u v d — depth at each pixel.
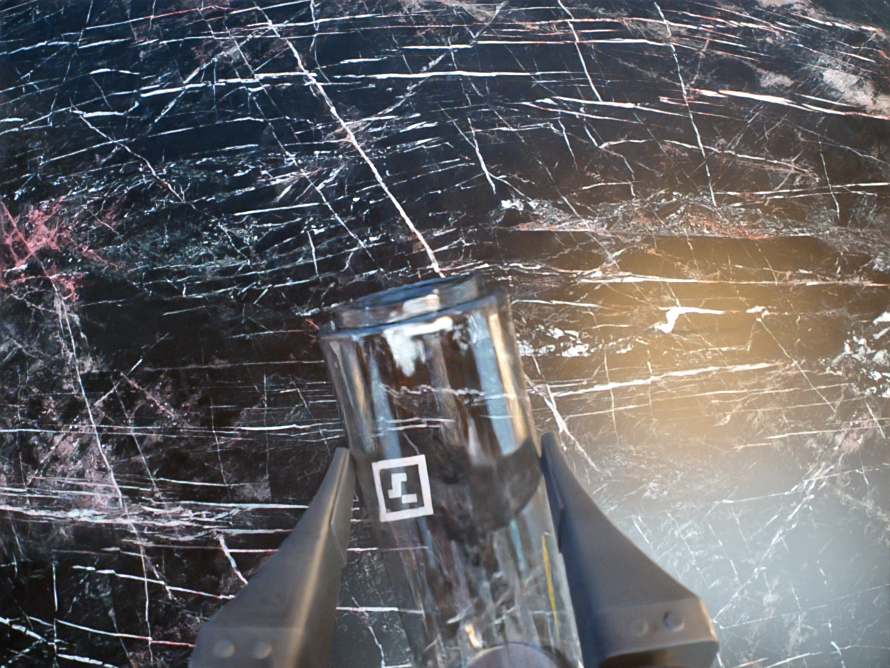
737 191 0.443
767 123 0.460
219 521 0.393
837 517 0.372
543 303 0.426
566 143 0.461
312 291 0.436
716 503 0.381
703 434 0.394
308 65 0.495
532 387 0.409
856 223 0.432
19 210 0.473
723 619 0.359
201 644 0.127
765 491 0.381
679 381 0.405
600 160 0.455
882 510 0.371
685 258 0.430
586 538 0.151
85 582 0.383
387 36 0.500
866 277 0.419
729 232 0.434
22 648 0.369
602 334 0.417
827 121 0.459
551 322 0.421
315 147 0.471
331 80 0.489
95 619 0.376
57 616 0.376
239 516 0.394
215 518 0.394
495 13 0.502
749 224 0.435
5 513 0.399
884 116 0.459
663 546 0.376
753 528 0.375
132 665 0.366
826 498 0.377
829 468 0.382
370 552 0.384
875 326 0.408
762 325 0.413
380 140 0.469
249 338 0.429
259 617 0.134
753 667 0.349
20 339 0.438
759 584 0.364
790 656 0.348
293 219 0.454
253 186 0.464
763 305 0.417
